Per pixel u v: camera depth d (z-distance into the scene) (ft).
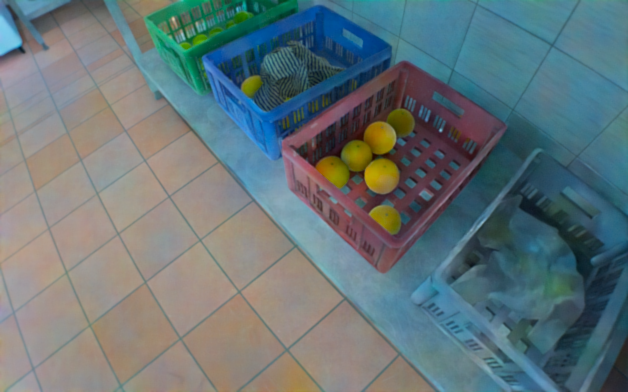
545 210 2.444
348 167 2.476
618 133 1.950
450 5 2.382
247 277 2.855
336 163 2.309
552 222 2.303
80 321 2.609
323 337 2.605
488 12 2.181
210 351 2.533
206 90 3.005
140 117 3.840
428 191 2.498
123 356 2.480
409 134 2.813
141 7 5.292
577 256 2.201
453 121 2.499
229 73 2.817
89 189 3.312
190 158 3.502
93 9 5.377
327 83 2.344
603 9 1.603
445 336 1.991
